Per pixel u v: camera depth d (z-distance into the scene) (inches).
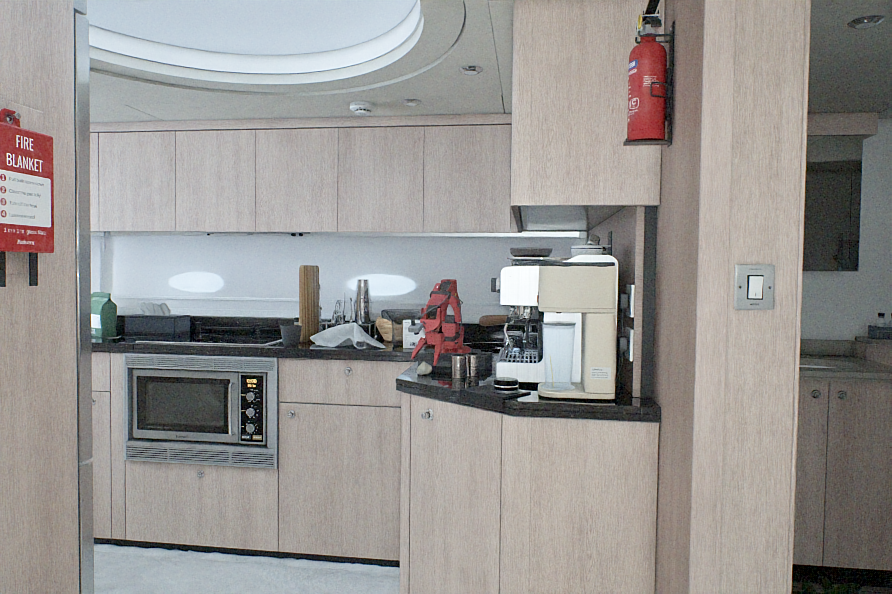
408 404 73.68
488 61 82.53
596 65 62.42
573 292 62.41
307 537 102.37
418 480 72.67
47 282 59.35
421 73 87.92
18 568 56.42
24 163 53.89
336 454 101.22
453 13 68.36
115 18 81.51
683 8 53.80
